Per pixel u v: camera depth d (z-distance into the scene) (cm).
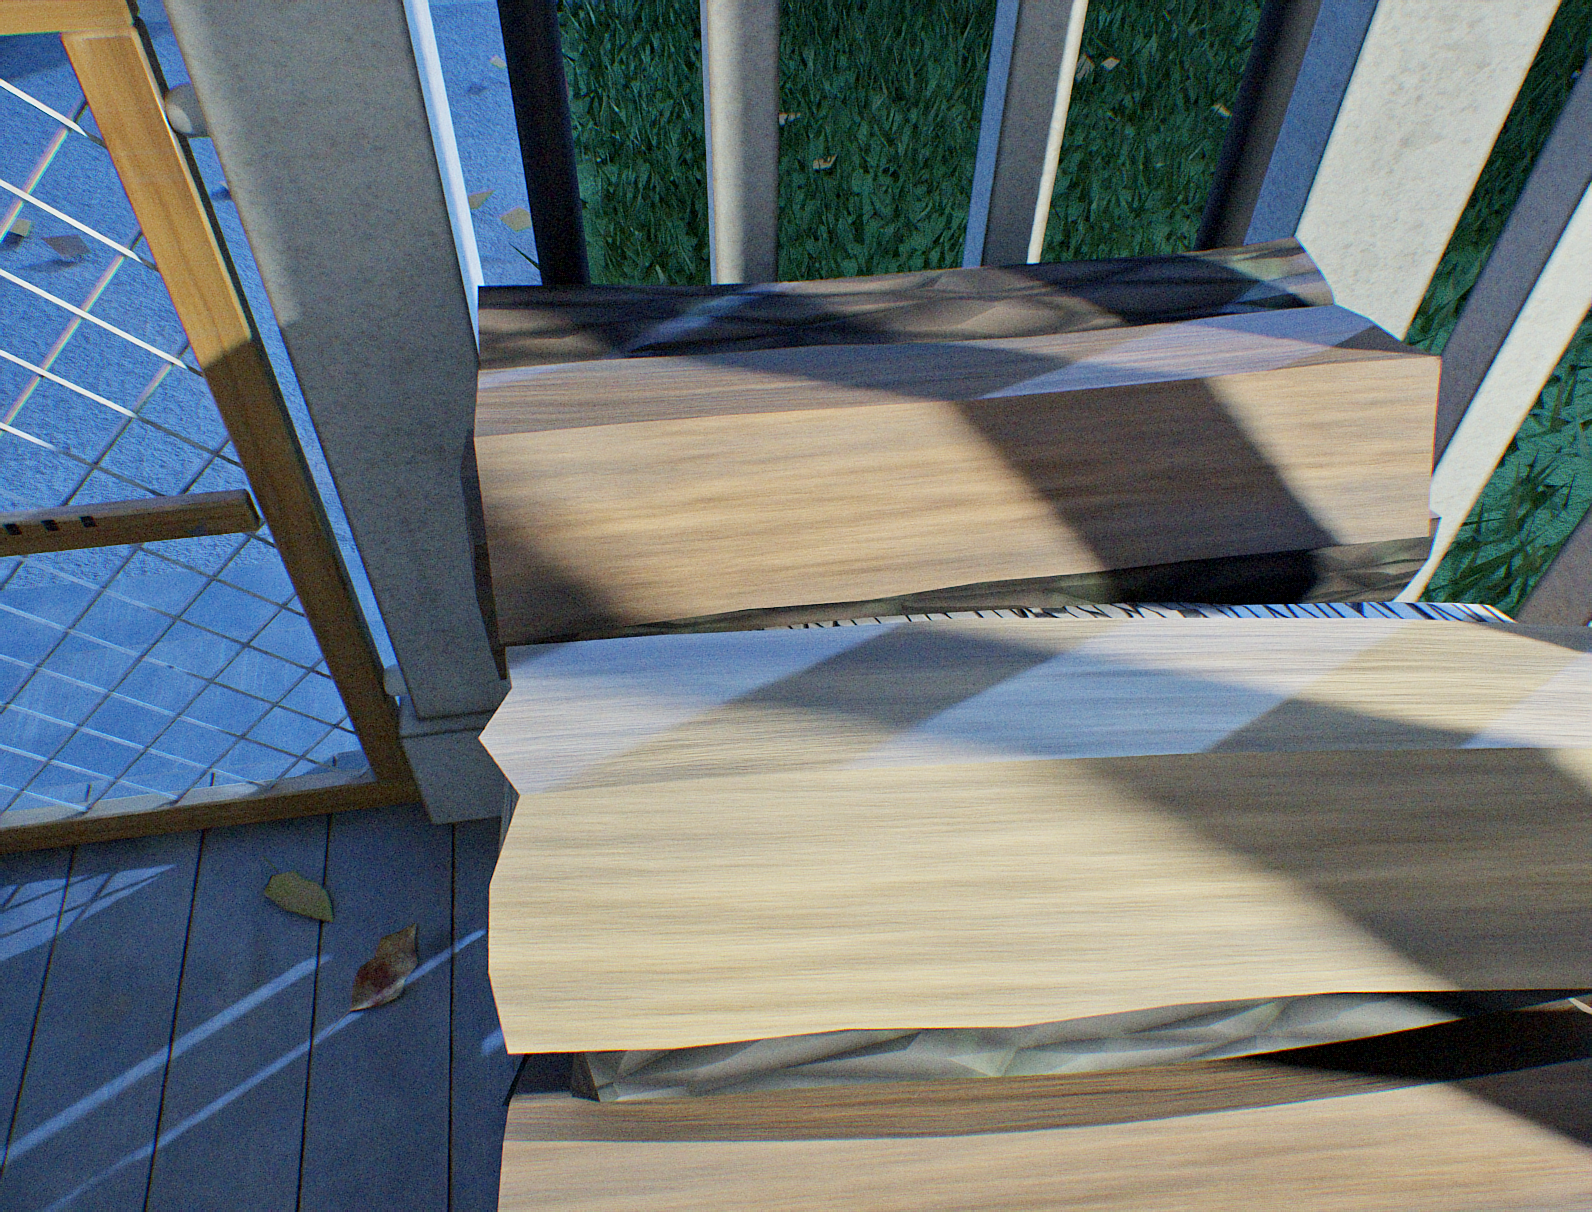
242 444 66.8
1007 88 60.6
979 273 56.7
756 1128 40.8
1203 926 36.6
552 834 34.3
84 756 118.4
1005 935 36.1
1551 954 38.4
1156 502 49.0
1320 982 37.7
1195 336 52.2
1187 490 49.1
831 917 35.4
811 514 46.8
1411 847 37.0
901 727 36.3
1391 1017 38.9
